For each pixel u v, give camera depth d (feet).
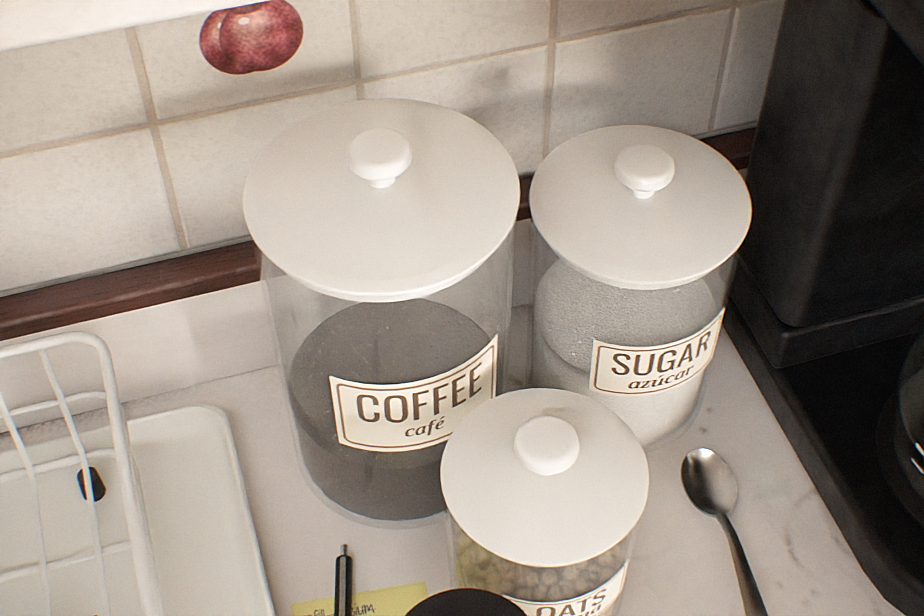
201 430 2.607
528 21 2.341
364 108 2.188
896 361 2.577
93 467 2.483
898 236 2.341
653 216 2.229
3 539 2.458
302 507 2.519
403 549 2.458
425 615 1.825
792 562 2.437
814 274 2.353
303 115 2.343
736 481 2.552
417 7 2.242
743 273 2.590
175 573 2.410
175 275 2.471
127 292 2.444
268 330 2.648
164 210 2.411
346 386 2.132
